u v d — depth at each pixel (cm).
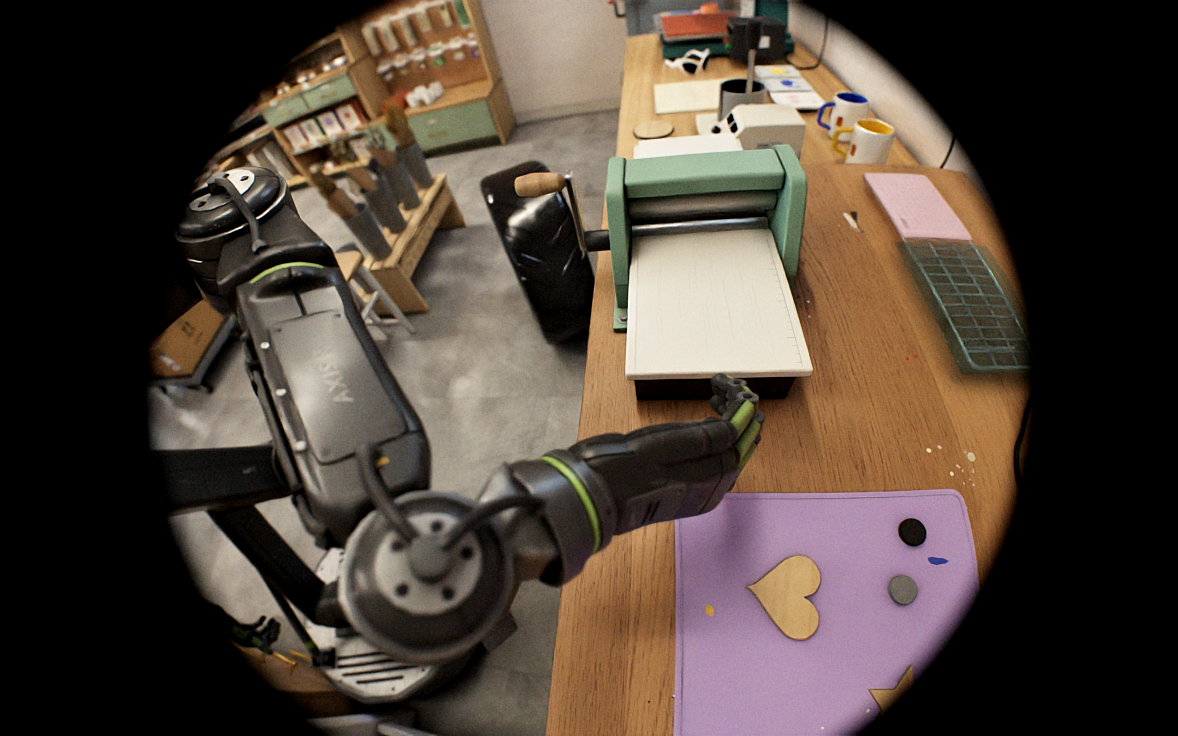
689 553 34.0
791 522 33.8
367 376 18.8
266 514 143.9
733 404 24.0
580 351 162.3
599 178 236.0
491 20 241.8
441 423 154.0
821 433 37.9
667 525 35.8
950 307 43.2
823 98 95.4
